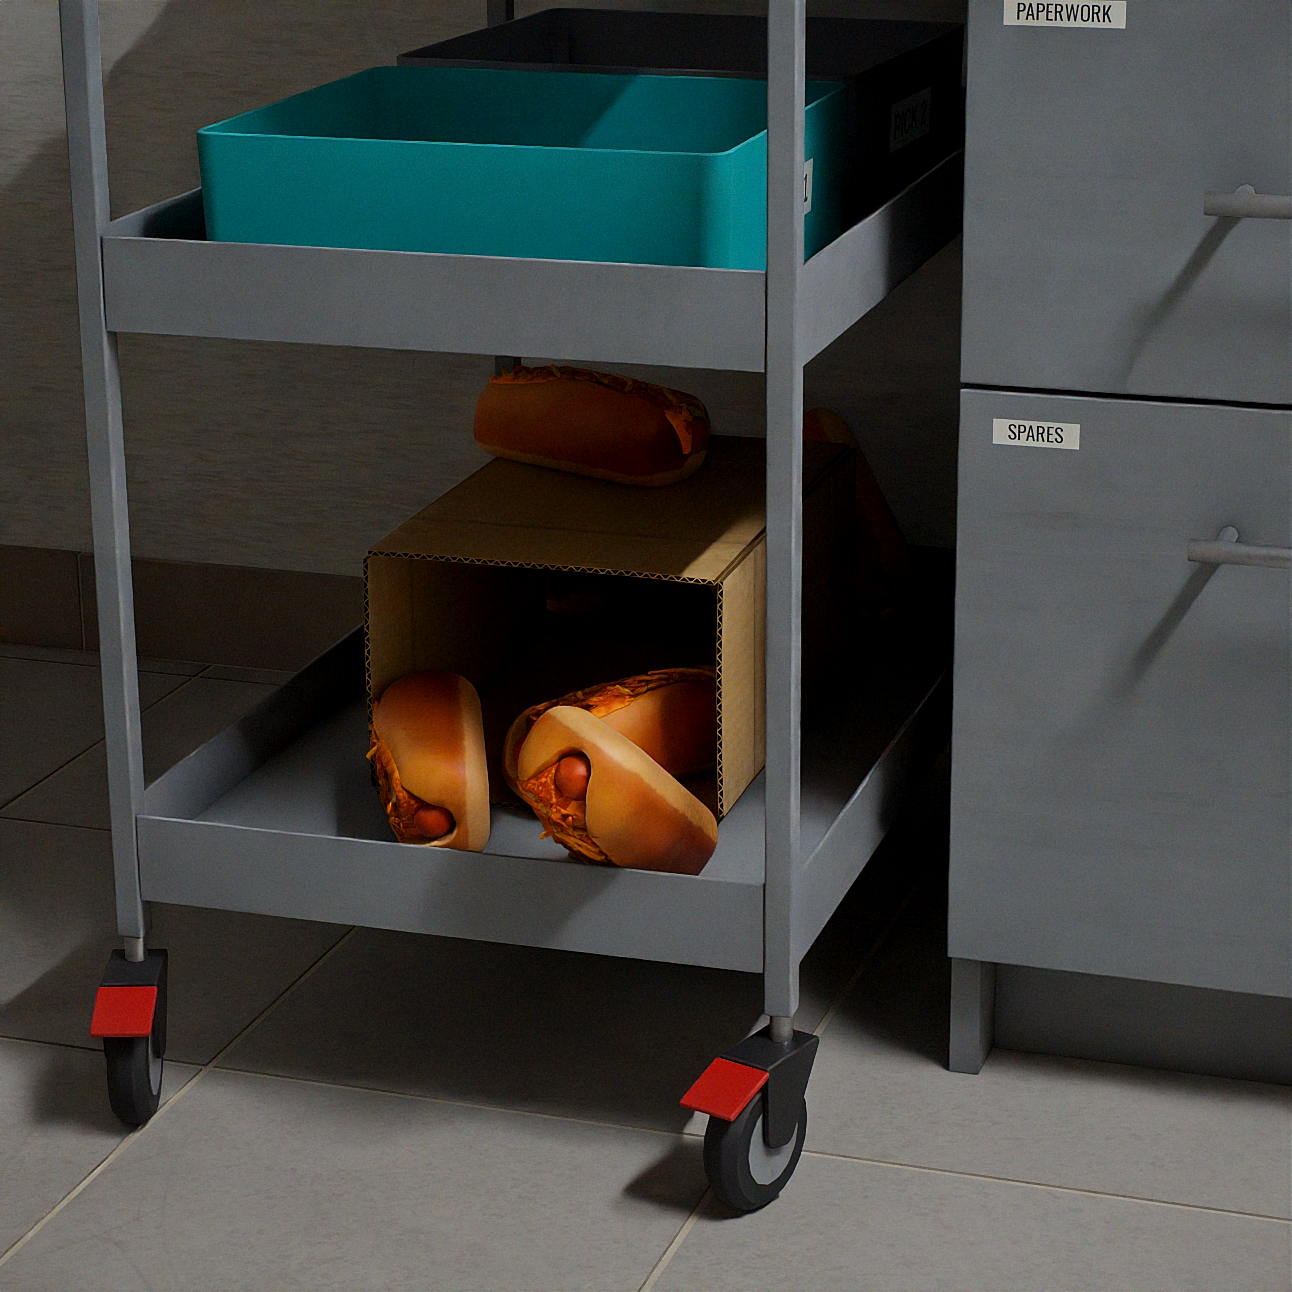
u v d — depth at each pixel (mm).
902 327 2398
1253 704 1770
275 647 2637
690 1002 2015
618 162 1674
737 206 1690
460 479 2550
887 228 1801
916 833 2287
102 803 2358
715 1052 1945
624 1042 1960
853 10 2339
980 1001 1898
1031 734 1816
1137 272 1720
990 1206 1756
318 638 2621
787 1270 1691
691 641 2256
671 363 1651
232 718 2535
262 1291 1675
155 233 1818
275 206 1741
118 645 1798
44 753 2461
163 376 2607
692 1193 1773
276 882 1814
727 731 1899
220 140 1738
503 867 1767
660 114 1938
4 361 2650
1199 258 1707
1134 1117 1858
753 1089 1708
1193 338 1720
